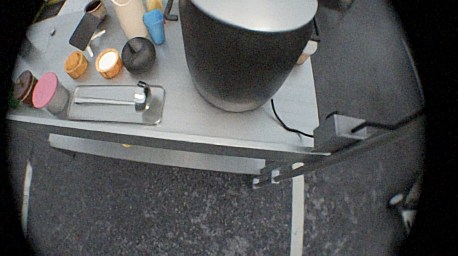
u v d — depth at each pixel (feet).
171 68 1.986
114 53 1.883
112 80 1.922
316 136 1.345
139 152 3.495
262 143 1.520
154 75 1.954
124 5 1.610
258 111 1.886
